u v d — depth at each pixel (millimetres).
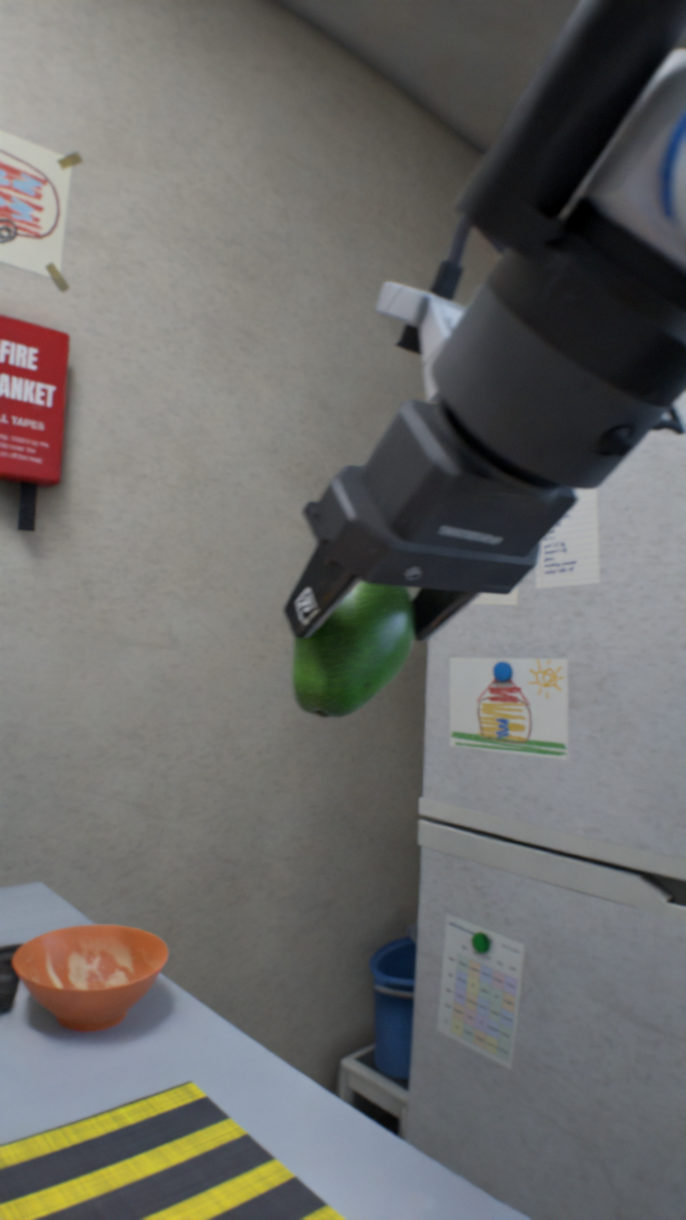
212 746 1225
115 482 1102
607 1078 926
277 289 1316
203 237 1204
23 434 965
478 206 231
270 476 1307
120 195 1097
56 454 997
